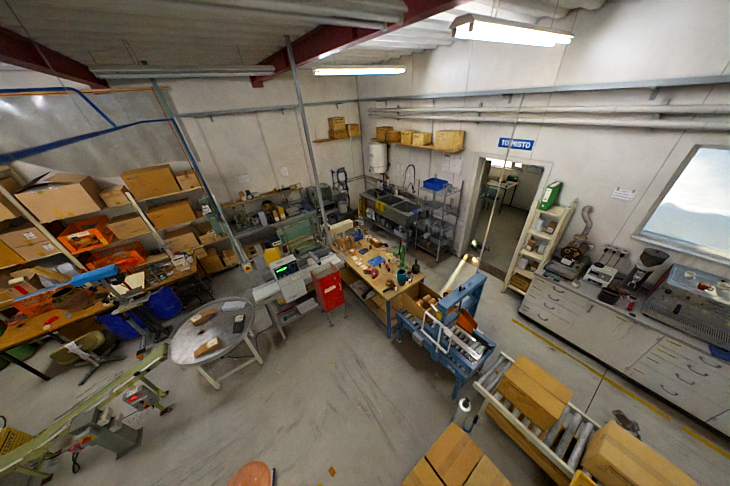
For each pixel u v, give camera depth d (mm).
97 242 3407
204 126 4008
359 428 2385
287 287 2900
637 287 2463
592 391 2528
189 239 4167
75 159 3319
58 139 3160
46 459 2270
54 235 3216
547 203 2807
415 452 2197
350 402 2594
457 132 3479
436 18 2071
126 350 3361
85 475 2215
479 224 5775
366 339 3253
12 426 2615
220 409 2621
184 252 3994
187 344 2543
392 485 2022
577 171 2683
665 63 1950
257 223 4723
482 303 3658
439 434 2300
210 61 3249
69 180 3029
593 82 2321
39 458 2350
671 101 1995
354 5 955
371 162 5210
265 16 890
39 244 3107
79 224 3587
